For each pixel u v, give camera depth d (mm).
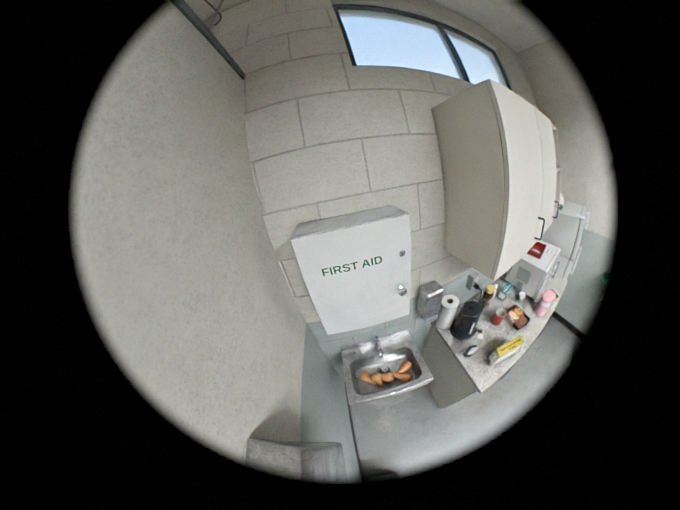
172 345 74
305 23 373
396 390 420
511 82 520
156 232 122
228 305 240
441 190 603
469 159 416
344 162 539
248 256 386
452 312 627
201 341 130
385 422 457
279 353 337
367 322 523
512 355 256
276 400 187
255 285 375
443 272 705
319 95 476
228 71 305
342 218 526
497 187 326
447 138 493
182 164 188
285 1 298
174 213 165
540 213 347
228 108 345
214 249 256
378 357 681
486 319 585
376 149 541
